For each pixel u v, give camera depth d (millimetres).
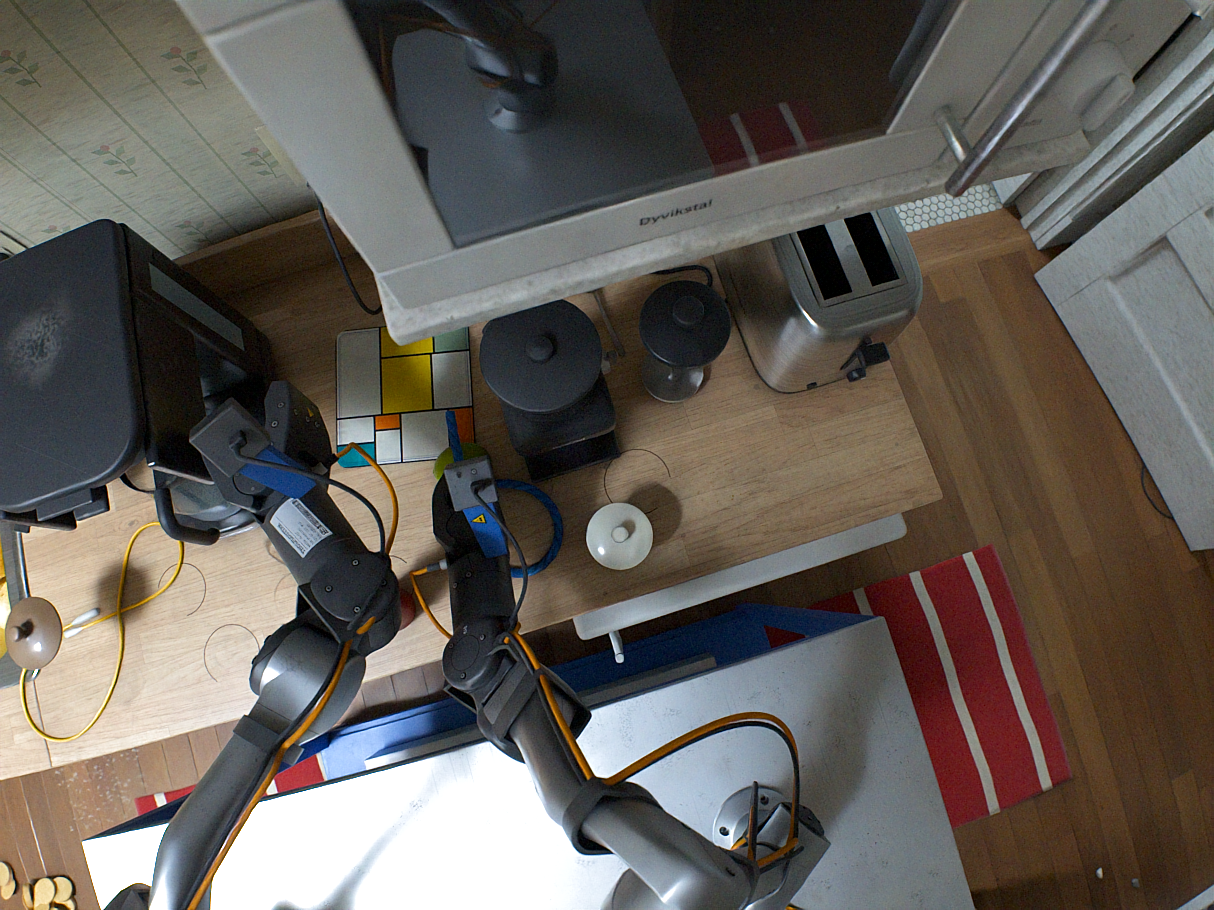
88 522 840
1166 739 1631
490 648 591
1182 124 1291
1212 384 1456
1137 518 1742
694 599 887
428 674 1672
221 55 189
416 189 285
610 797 407
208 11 172
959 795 1610
